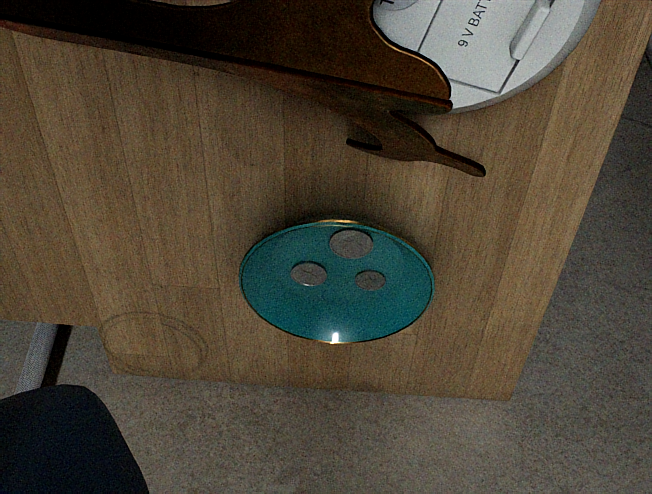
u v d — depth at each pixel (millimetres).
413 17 296
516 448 555
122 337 547
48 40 362
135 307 519
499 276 470
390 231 429
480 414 572
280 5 269
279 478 538
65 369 589
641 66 842
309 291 485
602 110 372
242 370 569
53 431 57
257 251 437
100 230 463
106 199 442
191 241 465
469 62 310
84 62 371
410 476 540
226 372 572
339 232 440
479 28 297
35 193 442
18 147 416
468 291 483
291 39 277
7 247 481
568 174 404
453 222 438
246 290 462
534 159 398
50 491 53
